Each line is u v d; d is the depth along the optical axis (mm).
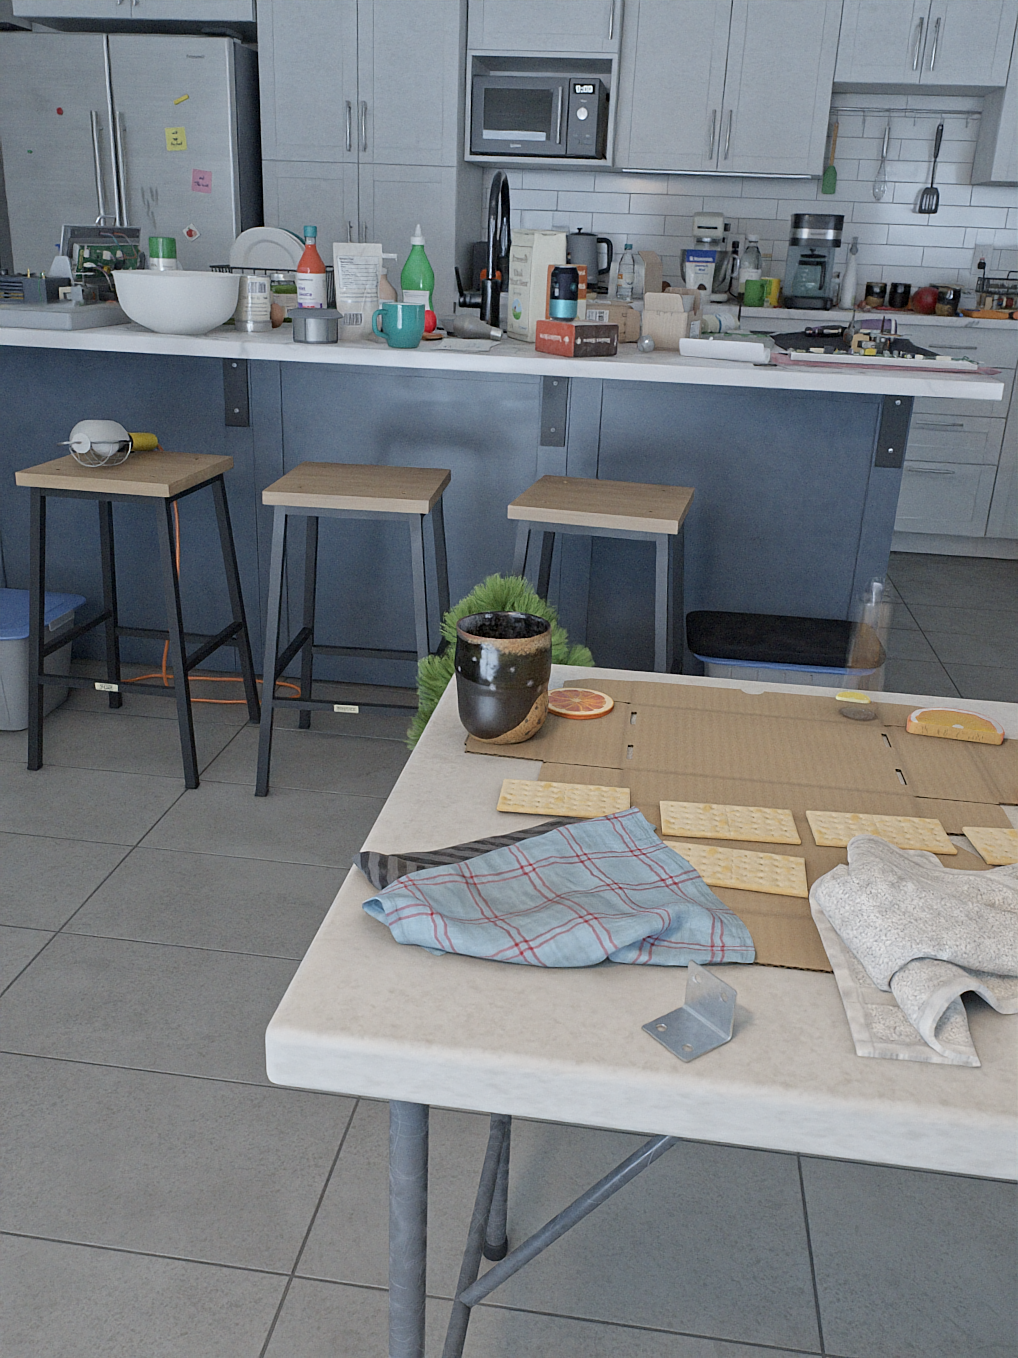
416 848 827
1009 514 4561
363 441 2912
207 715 2900
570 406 2803
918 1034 647
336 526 3000
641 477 2848
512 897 761
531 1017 654
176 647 2438
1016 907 737
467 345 2431
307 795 2516
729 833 851
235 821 2395
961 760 1000
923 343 4378
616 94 4407
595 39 4290
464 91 4410
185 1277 1359
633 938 694
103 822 2369
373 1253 1401
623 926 701
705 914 729
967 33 4250
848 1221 1476
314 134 4425
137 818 2390
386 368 2832
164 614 3154
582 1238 1434
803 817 889
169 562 2388
